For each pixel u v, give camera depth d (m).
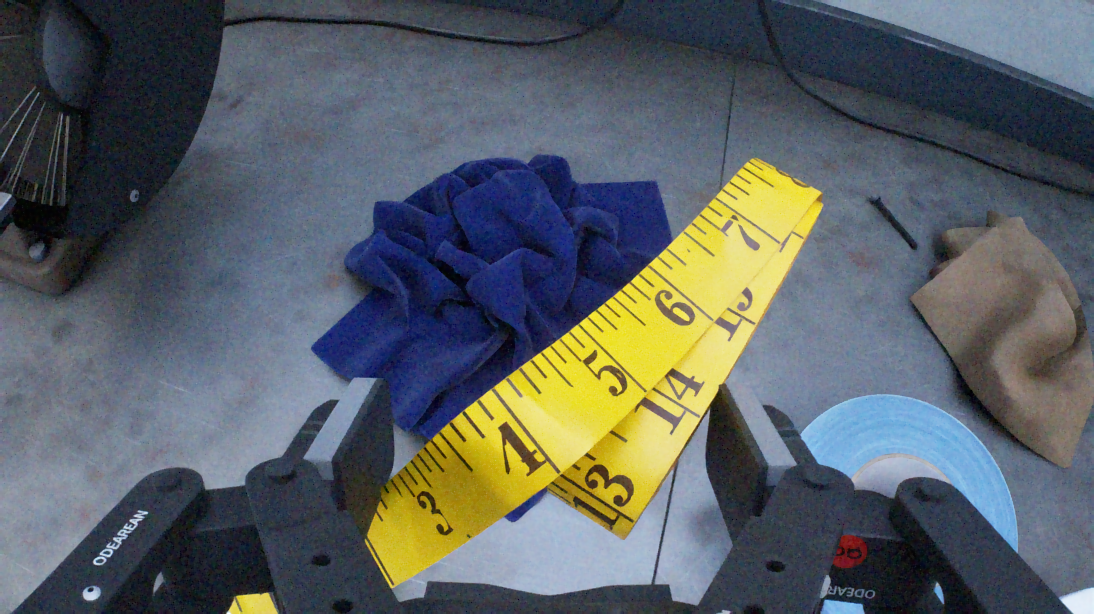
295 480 0.102
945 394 0.417
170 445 0.376
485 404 0.120
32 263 0.410
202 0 0.392
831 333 0.442
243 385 0.402
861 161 0.539
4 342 0.406
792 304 0.454
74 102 0.324
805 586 0.073
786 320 0.446
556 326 0.434
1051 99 0.528
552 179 0.477
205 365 0.408
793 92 0.586
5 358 0.399
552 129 0.539
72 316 0.422
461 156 0.518
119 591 0.073
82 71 0.320
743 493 0.119
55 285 0.421
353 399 0.133
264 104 0.549
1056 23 0.489
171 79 0.387
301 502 0.097
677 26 0.602
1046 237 0.507
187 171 0.503
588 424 0.124
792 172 0.526
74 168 0.345
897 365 0.429
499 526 0.363
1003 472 0.385
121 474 0.362
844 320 0.448
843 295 0.460
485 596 0.082
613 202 0.496
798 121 0.563
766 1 0.556
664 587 0.084
